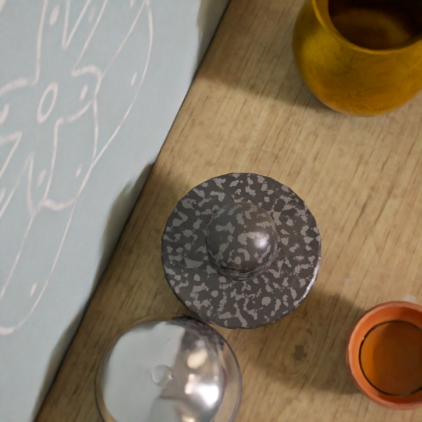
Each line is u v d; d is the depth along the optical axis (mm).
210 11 621
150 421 543
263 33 654
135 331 563
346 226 616
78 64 417
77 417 587
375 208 619
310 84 607
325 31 579
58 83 402
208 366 551
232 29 655
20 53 352
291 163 628
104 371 560
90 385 592
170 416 542
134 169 588
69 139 445
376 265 609
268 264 556
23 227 430
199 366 549
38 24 357
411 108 637
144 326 564
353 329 571
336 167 627
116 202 577
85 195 507
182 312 603
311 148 631
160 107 591
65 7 377
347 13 651
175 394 540
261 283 567
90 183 507
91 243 557
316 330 599
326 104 618
